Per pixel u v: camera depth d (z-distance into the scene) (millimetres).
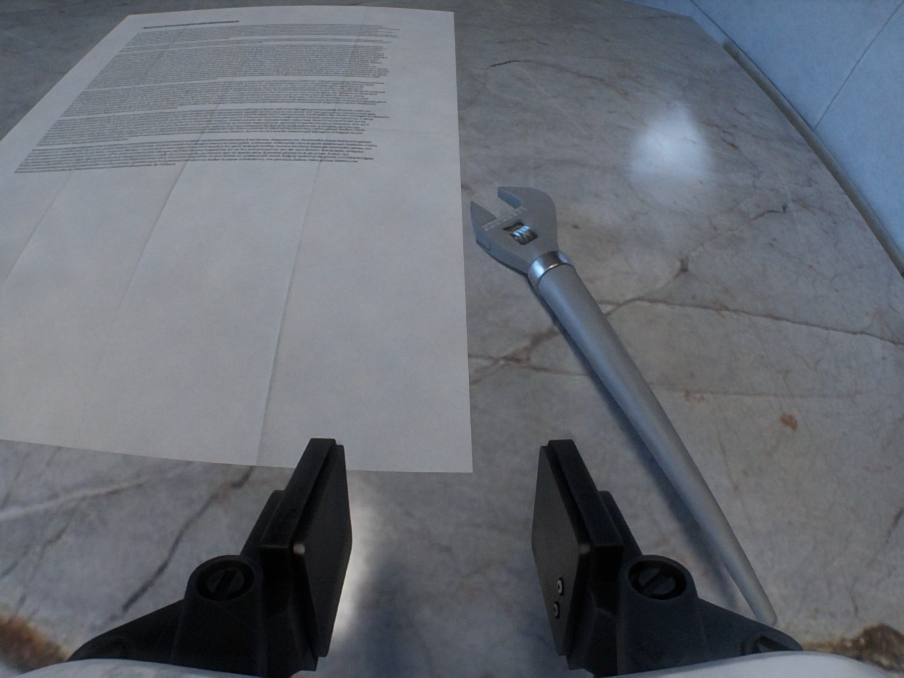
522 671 175
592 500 87
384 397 233
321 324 251
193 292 251
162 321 238
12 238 254
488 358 253
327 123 346
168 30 423
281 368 234
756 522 220
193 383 223
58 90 349
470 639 180
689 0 733
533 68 436
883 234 416
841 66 443
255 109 349
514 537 205
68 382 211
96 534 176
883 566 211
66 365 215
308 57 402
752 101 489
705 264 316
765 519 222
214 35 419
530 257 275
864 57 411
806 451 246
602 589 75
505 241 281
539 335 265
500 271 286
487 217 295
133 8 455
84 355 220
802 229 362
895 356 300
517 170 341
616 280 295
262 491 201
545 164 350
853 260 354
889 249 410
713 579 203
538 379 250
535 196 309
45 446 191
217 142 322
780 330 294
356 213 297
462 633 181
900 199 391
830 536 219
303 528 78
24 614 153
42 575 162
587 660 75
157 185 292
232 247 271
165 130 326
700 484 193
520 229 287
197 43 408
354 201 303
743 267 321
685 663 54
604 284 292
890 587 205
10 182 281
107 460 195
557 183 339
